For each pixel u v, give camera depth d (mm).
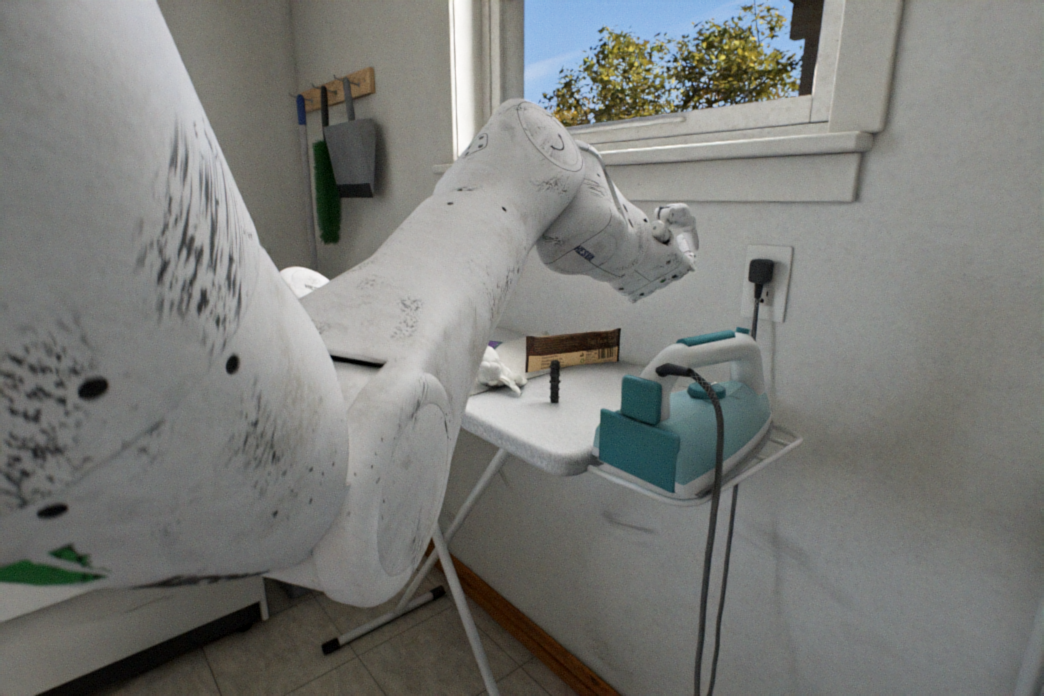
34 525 92
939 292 700
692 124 1003
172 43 93
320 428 144
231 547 133
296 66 2082
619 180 1029
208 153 98
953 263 685
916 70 681
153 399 92
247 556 143
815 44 3395
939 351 710
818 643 898
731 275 907
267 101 2055
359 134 1615
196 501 112
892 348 750
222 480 115
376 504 180
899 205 717
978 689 739
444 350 239
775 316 858
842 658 872
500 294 318
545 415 755
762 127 913
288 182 2156
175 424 99
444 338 241
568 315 1208
